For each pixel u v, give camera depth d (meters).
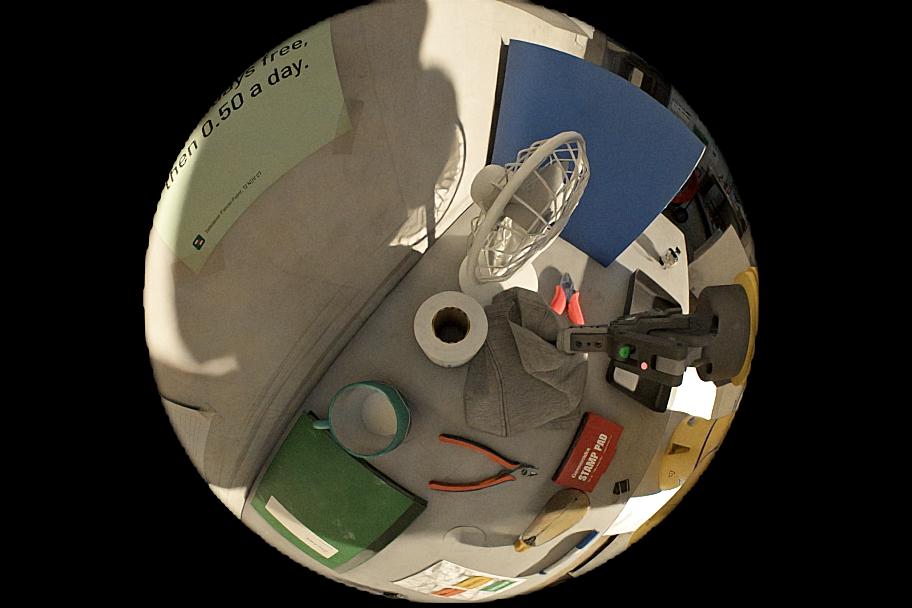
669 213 1.619
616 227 0.289
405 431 0.208
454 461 0.245
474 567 0.157
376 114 0.135
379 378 0.288
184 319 0.073
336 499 0.195
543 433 0.258
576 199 0.181
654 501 0.173
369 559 0.155
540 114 0.226
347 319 0.279
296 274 0.166
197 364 0.091
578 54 0.329
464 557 0.171
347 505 0.192
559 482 0.213
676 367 0.076
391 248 0.280
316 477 0.206
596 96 0.154
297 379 0.236
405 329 0.318
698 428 0.184
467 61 0.152
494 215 0.136
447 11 0.071
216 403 0.116
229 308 0.114
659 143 0.142
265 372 0.177
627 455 0.229
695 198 1.985
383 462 0.241
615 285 0.353
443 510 0.213
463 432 0.262
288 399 0.233
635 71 0.534
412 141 0.190
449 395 0.282
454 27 0.098
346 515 0.184
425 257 0.367
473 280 0.205
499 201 0.131
